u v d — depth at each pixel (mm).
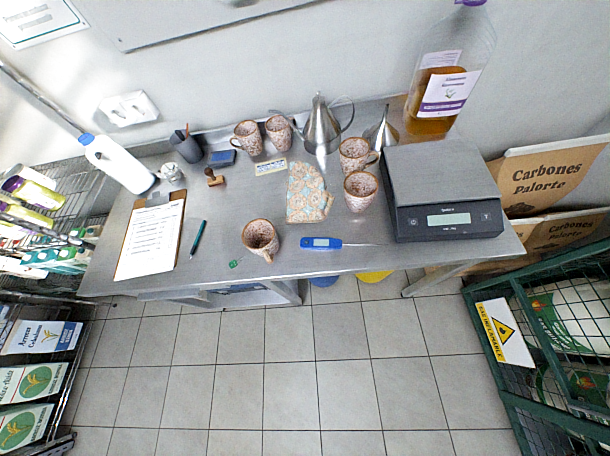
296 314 1373
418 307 1272
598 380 726
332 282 1330
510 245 504
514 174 854
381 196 623
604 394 688
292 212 640
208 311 1480
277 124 746
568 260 648
